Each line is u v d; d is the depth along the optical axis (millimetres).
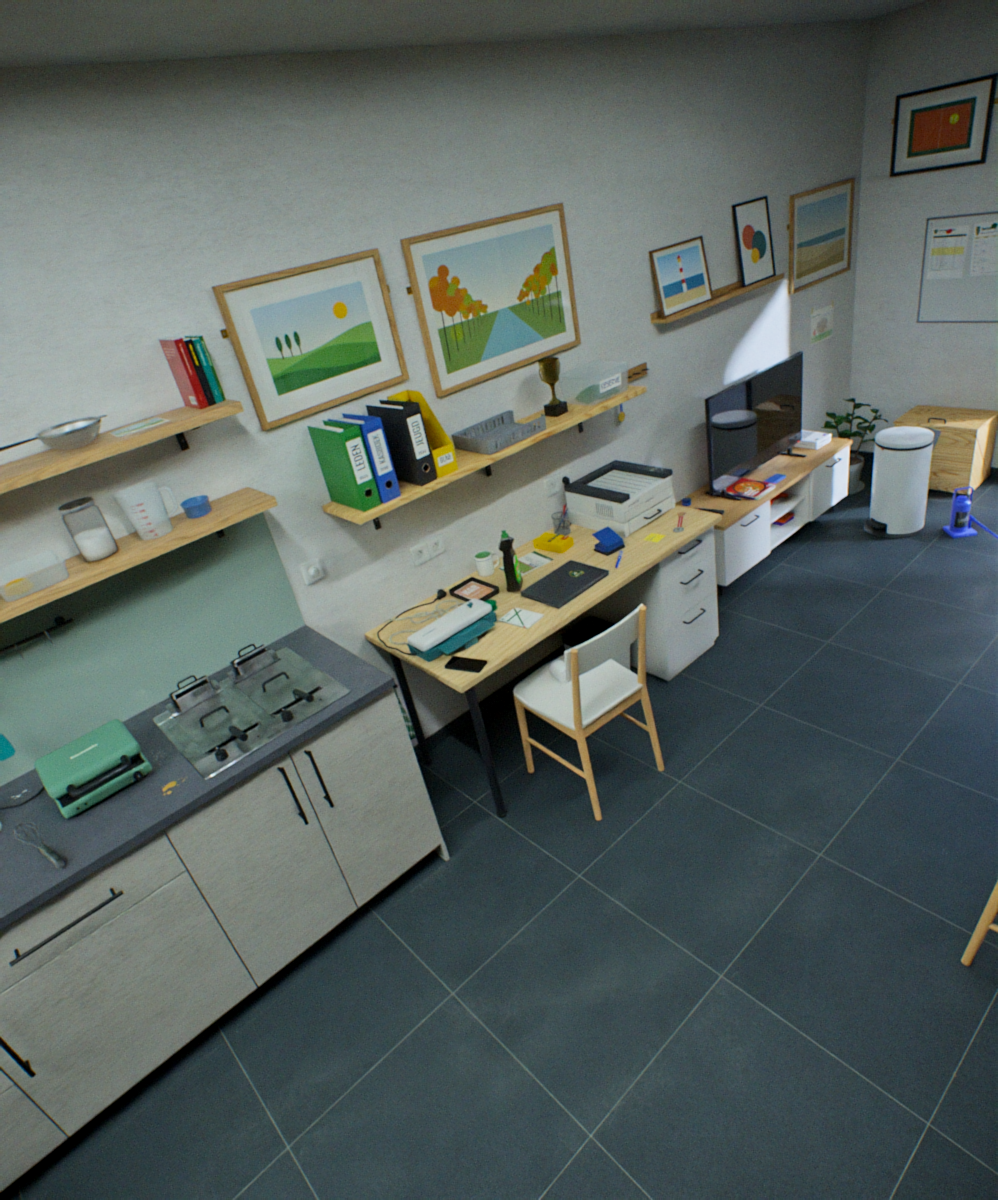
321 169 2420
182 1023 2258
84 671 2347
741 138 3785
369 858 2597
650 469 3537
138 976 2112
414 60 2528
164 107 2083
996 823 2586
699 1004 2220
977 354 4643
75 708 2359
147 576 2398
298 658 2626
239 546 2581
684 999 2242
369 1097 2151
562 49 2915
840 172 4487
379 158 2540
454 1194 1905
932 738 2985
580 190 3172
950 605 3745
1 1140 1974
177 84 2089
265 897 2339
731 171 3804
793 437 4542
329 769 2372
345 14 1954
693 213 3696
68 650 2298
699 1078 2042
